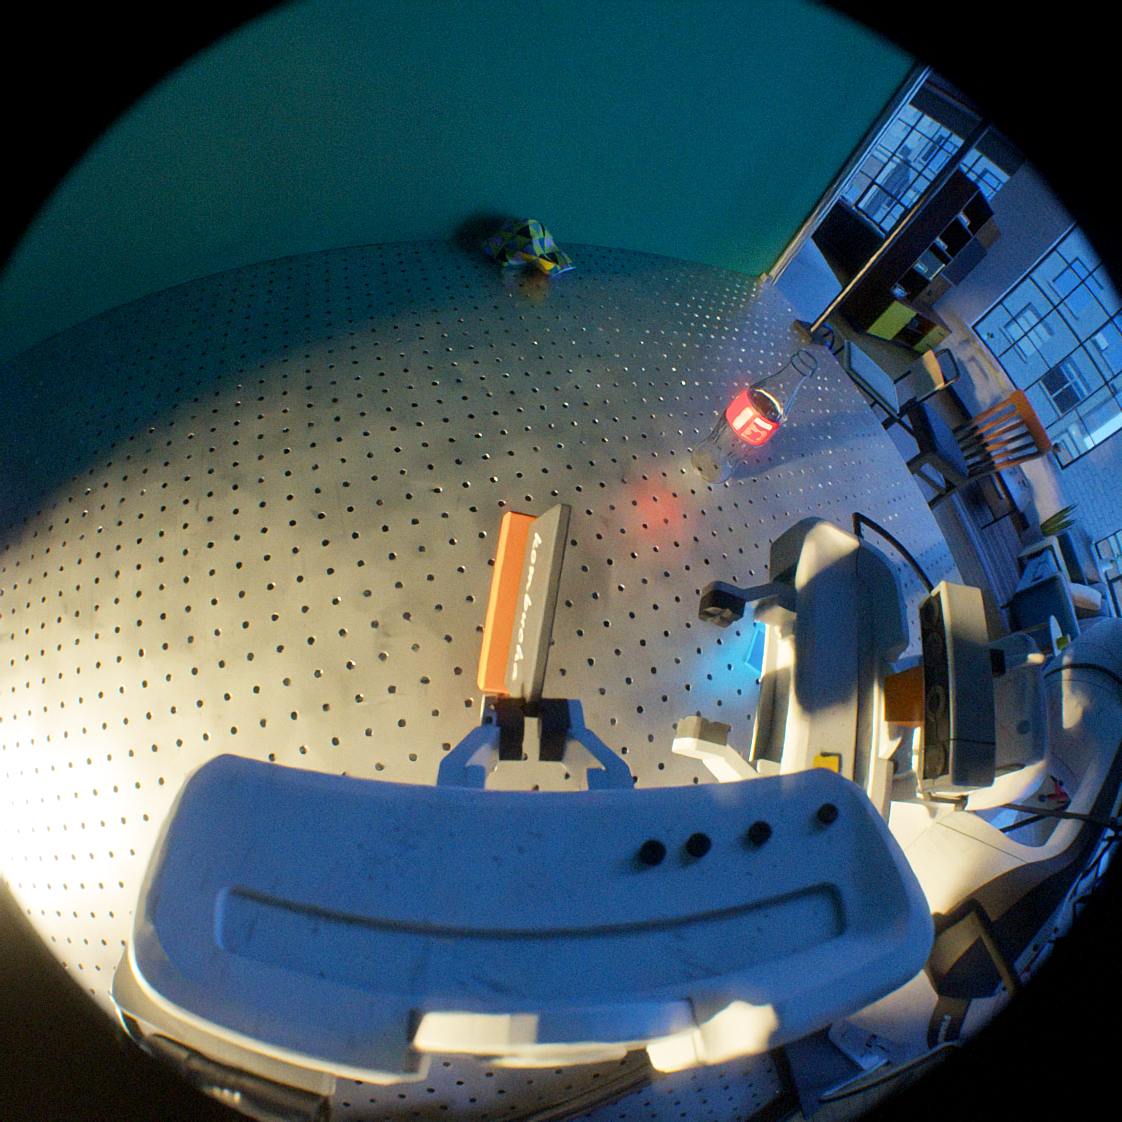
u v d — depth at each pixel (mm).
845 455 563
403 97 289
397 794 95
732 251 674
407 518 343
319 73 219
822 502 498
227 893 61
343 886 70
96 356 306
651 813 97
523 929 69
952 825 168
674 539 405
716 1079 205
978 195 1566
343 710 276
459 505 359
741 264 712
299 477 329
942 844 162
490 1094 175
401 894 72
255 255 403
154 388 316
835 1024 219
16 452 235
